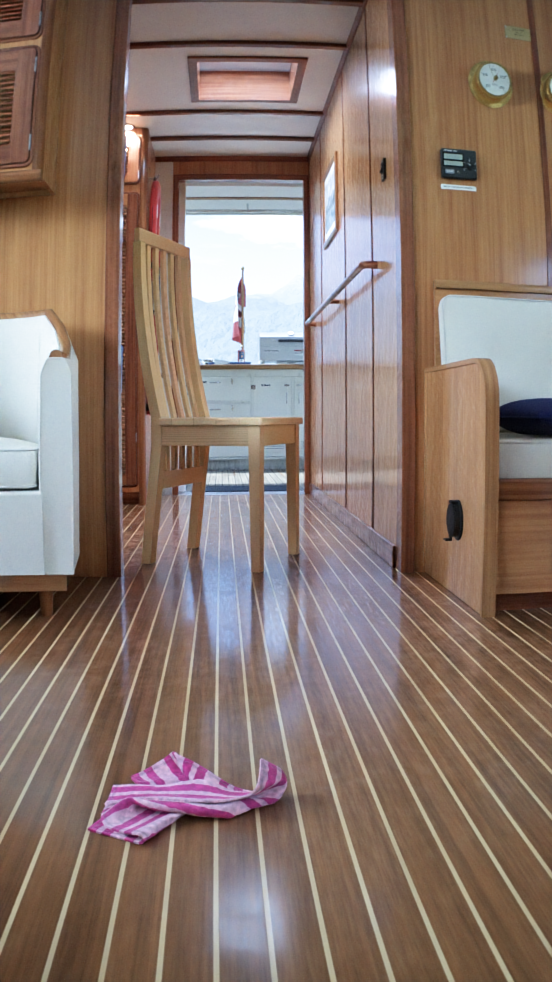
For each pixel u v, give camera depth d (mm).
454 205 2546
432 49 2506
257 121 4458
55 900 769
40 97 2199
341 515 3846
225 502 4762
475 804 999
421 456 2591
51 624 1936
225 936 724
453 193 2544
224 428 2644
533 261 2577
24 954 665
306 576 2560
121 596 2265
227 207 6680
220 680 1540
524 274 2578
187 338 3067
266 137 4715
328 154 4199
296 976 659
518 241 2569
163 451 2750
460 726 1279
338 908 774
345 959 684
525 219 2566
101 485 2525
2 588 1958
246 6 3022
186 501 4823
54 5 2192
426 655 1687
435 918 745
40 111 2203
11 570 1936
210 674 1576
